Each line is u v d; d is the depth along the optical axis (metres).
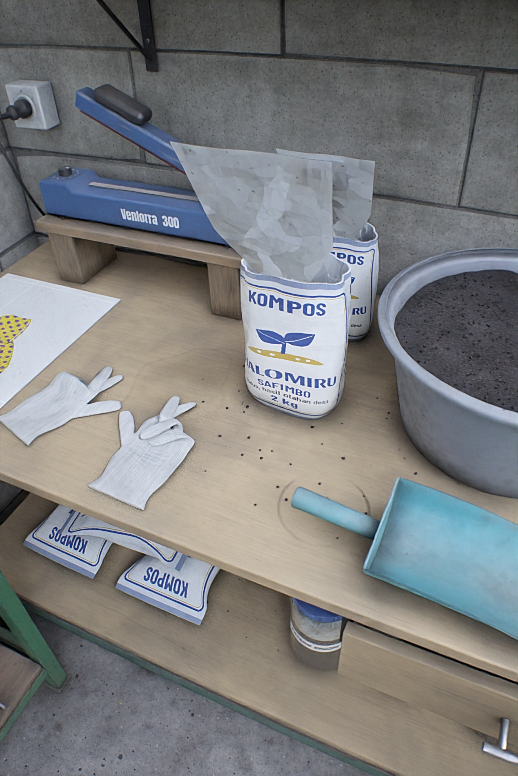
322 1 0.840
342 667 0.735
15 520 1.398
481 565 0.653
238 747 1.230
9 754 1.230
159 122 1.080
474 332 0.760
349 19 0.840
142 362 0.975
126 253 1.274
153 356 0.987
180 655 1.134
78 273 1.162
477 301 0.816
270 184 0.557
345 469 0.781
